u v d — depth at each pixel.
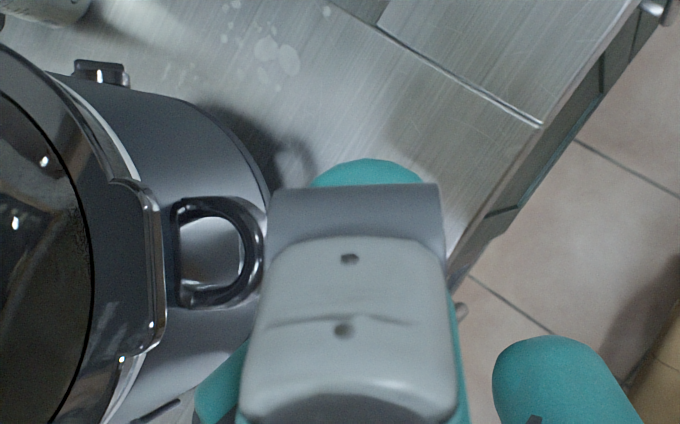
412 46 0.467
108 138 0.332
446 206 0.461
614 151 1.249
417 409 0.062
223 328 0.419
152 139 0.377
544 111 0.435
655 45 1.222
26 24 0.596
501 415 0.153
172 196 0.363
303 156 0.501
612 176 1.252
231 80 0.522
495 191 0.451
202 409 0.141
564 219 1.284
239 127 0.521
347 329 0.066
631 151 1.239
